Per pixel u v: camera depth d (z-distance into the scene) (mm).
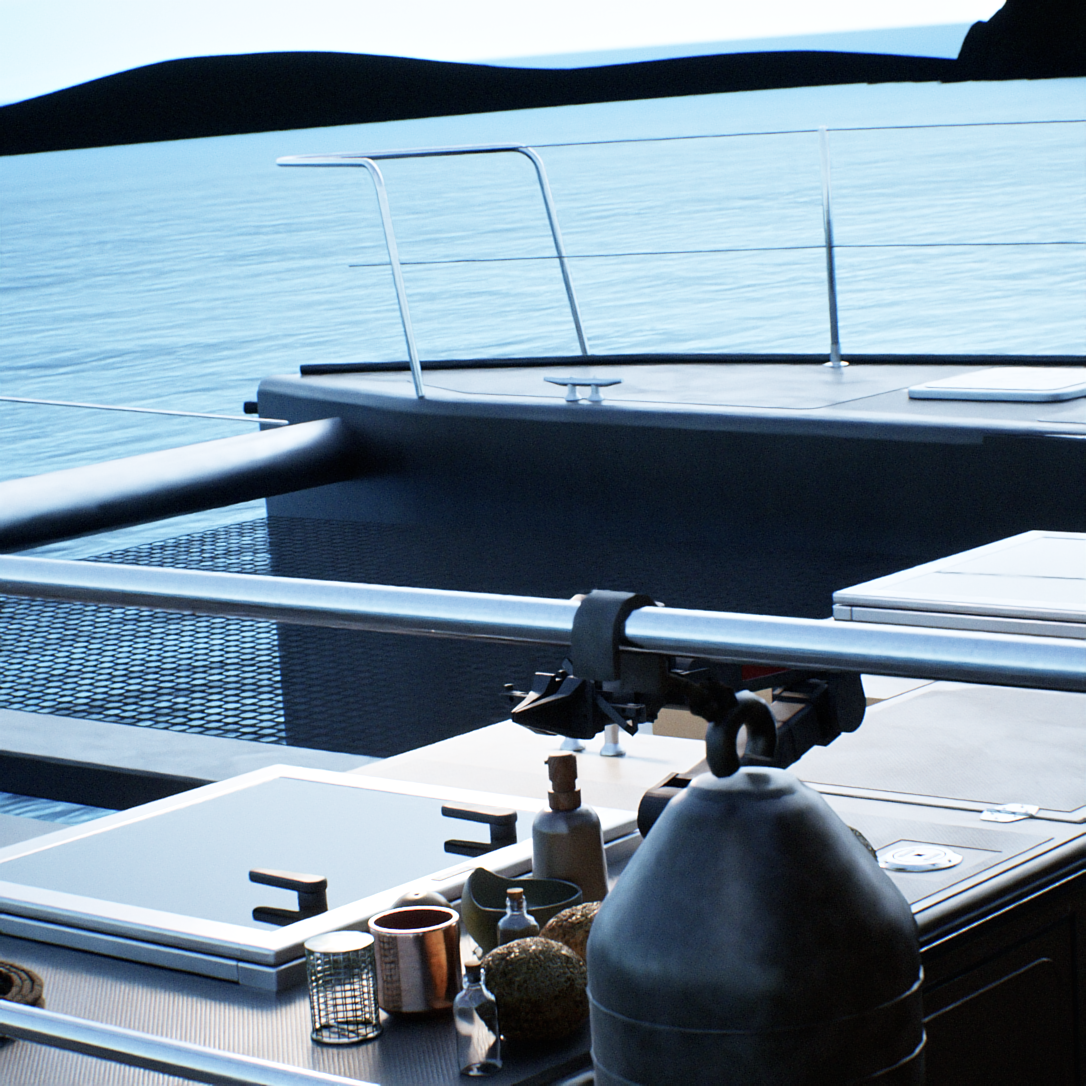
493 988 2771
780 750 3253
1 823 4818
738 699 1647
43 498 7623
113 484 7798
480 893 3118
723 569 6906
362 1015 2890
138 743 5335
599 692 3004
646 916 1625
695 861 1623
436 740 5383
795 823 1628
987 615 4550
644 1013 1616
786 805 1634
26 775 5316
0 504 7523
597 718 3004
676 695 3118
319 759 5124
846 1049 1604
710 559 7058
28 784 5317
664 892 1625
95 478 7771
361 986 2832
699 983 1595
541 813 3147
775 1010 1590
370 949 2839
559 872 3130
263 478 8194
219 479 8066
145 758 5214
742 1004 1591
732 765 1641
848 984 1600
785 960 1591
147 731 5428
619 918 1642
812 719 3297
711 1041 1598
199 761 5166
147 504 7881
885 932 1622
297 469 8289
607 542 7384
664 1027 1608
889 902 1640
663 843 1644
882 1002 1616
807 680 3342
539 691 3012
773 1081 1596
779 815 1627
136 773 5133
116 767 5168
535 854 3148
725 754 1638
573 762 3139
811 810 1640
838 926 1606
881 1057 1619
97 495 7749
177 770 5109
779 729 3257
